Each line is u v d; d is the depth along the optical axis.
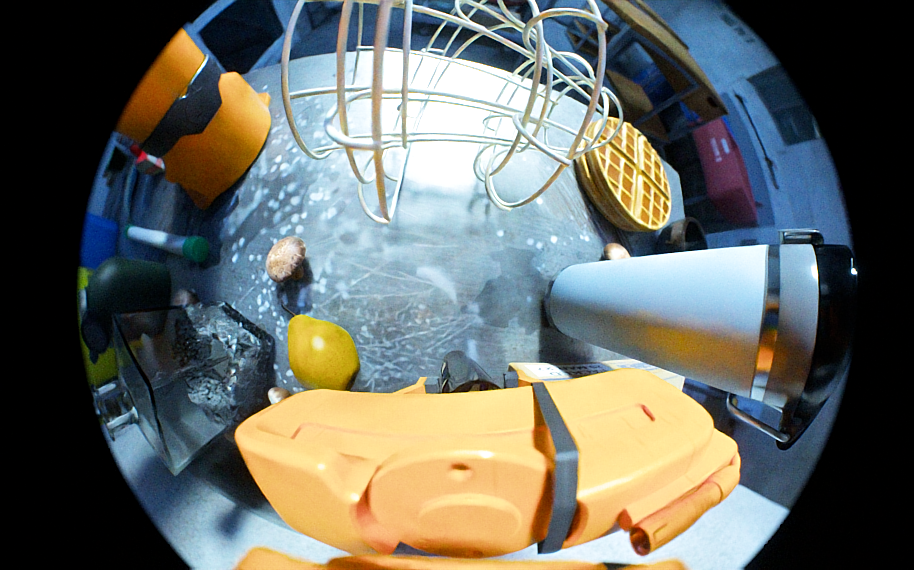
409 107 0.198
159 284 0.107
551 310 0.210
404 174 0.202
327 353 0.141
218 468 0.112
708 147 0.721
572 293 0.176
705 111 0.452
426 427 0.074
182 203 0.131
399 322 0.207
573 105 0.240
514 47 0.068
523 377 0.136
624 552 0.110
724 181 0.669
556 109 0.234
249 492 0.116
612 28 0.819
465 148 0.213
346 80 0.179
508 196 0.223
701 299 0.067
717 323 0.057
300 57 0.789
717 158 0.675
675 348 0.081
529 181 0.227
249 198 0.166
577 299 0.168
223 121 0.090
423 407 0.090
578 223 0.239
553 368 0.202
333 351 0.145
